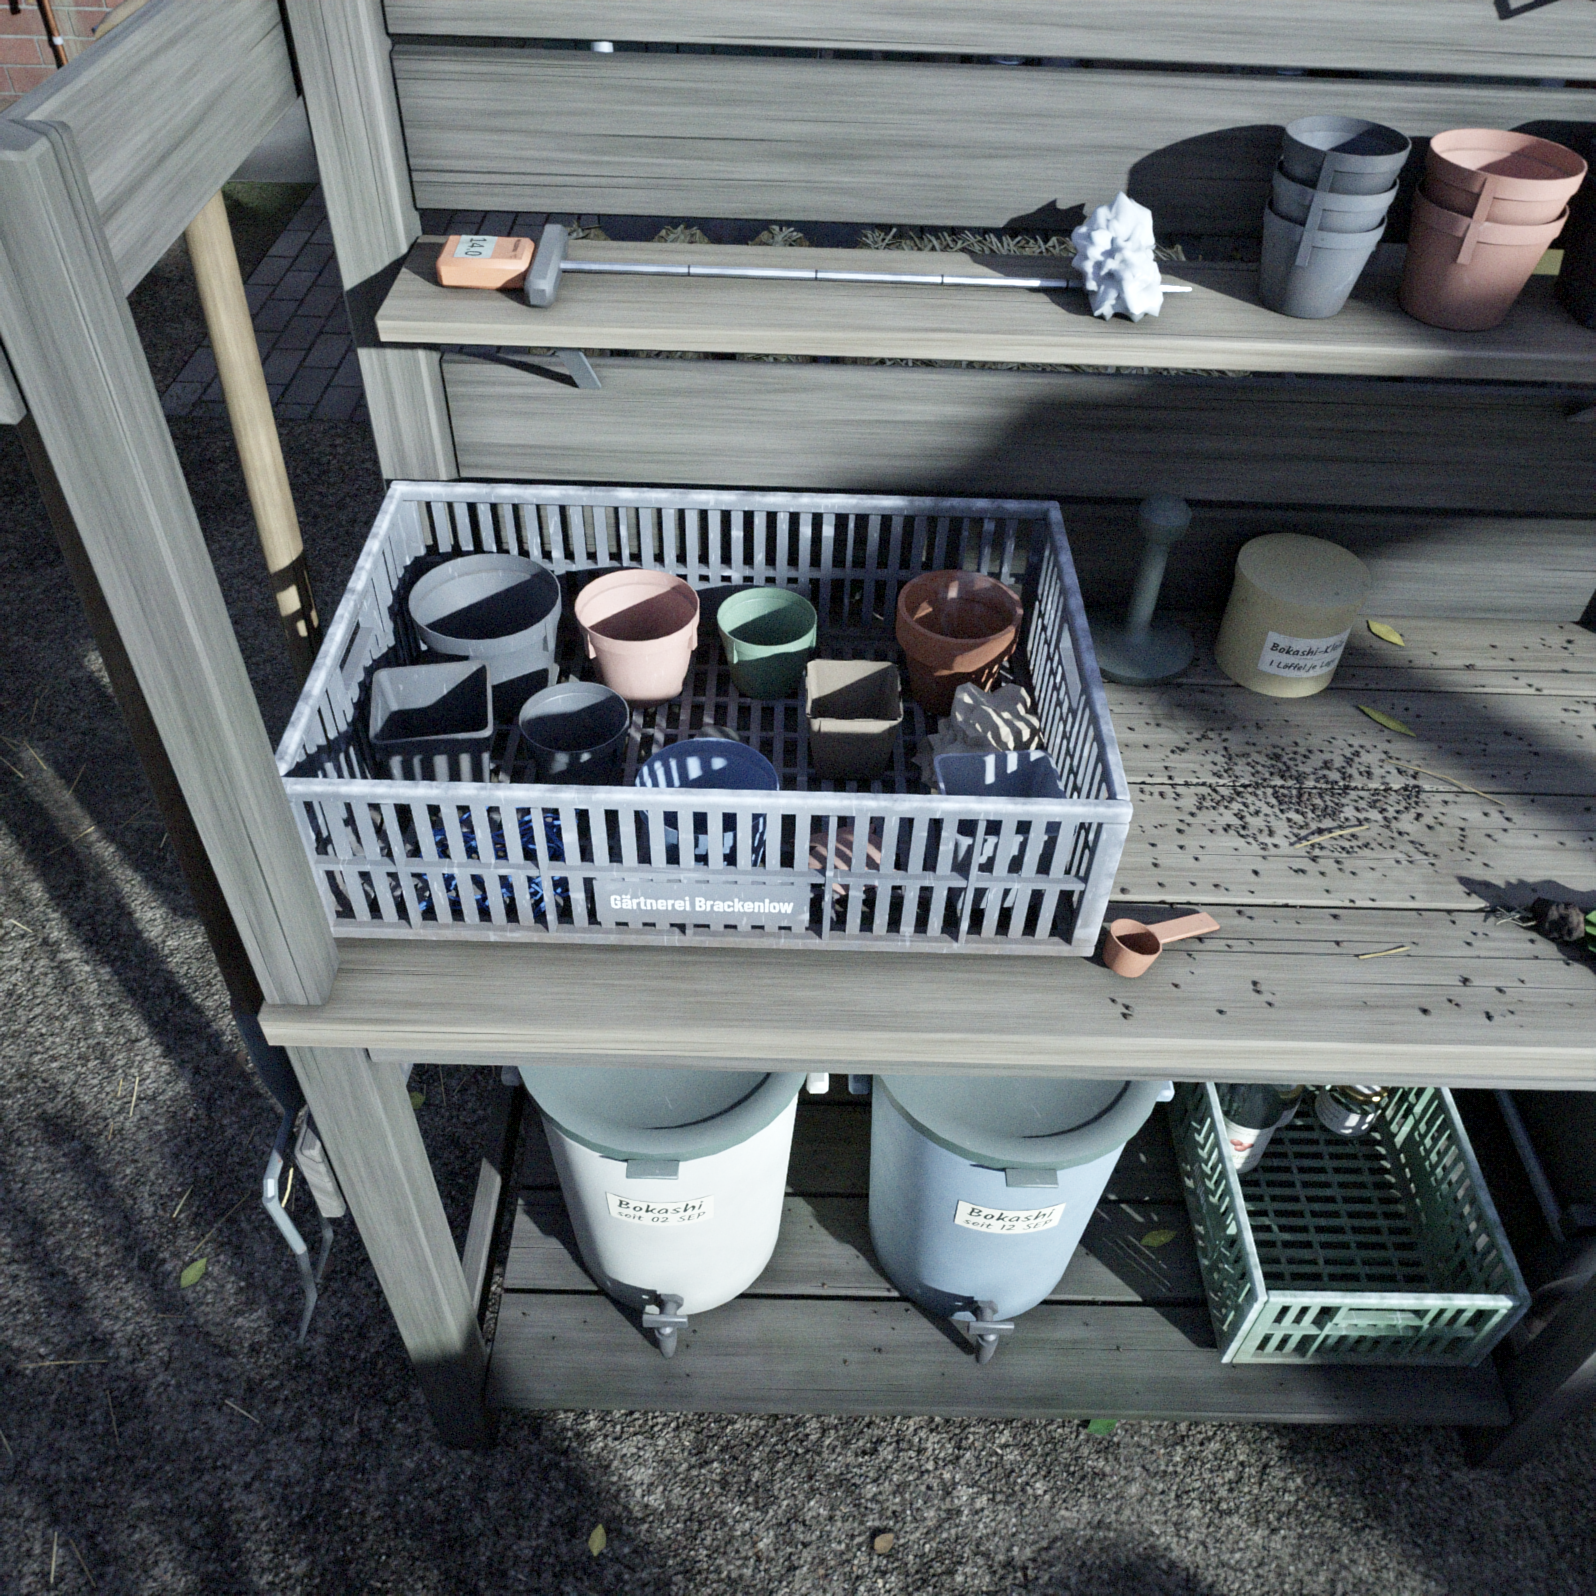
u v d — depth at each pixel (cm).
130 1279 173.3
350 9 96.8
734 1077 133.8
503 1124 175.3
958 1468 159.7
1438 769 122.1
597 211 110.6
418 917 101.9
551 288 101.1
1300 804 118.0
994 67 103.8
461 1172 185.8
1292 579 124.3
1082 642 106.1
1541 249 99.6
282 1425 160.9
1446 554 133.1
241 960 112.1
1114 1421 163.9
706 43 101.9
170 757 82.1
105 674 260.2
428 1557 151.0
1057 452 125.7
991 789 107.1
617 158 107.7
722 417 123.5
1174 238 432.8
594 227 158.5
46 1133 188.1
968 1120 131.1
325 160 104.2
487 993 100.8
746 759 107.1
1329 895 110.5
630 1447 160.3
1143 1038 99.7
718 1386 151.8
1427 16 100.0
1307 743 124.2
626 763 117.4
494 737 119.3
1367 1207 168.8
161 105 80.2
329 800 92.6
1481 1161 191.7
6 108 72.0
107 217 74.3
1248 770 121.3
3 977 207.3
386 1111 110.4
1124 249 101.6
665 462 126.8
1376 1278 163.5
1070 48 101.9
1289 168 99.2
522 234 419.4
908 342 101.6
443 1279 131.3
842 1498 157.0
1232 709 127.4
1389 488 128.0
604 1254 149.9
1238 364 102.6
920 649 116.8
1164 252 158.4
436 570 119.8
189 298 380.1
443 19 100.8
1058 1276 157.8
